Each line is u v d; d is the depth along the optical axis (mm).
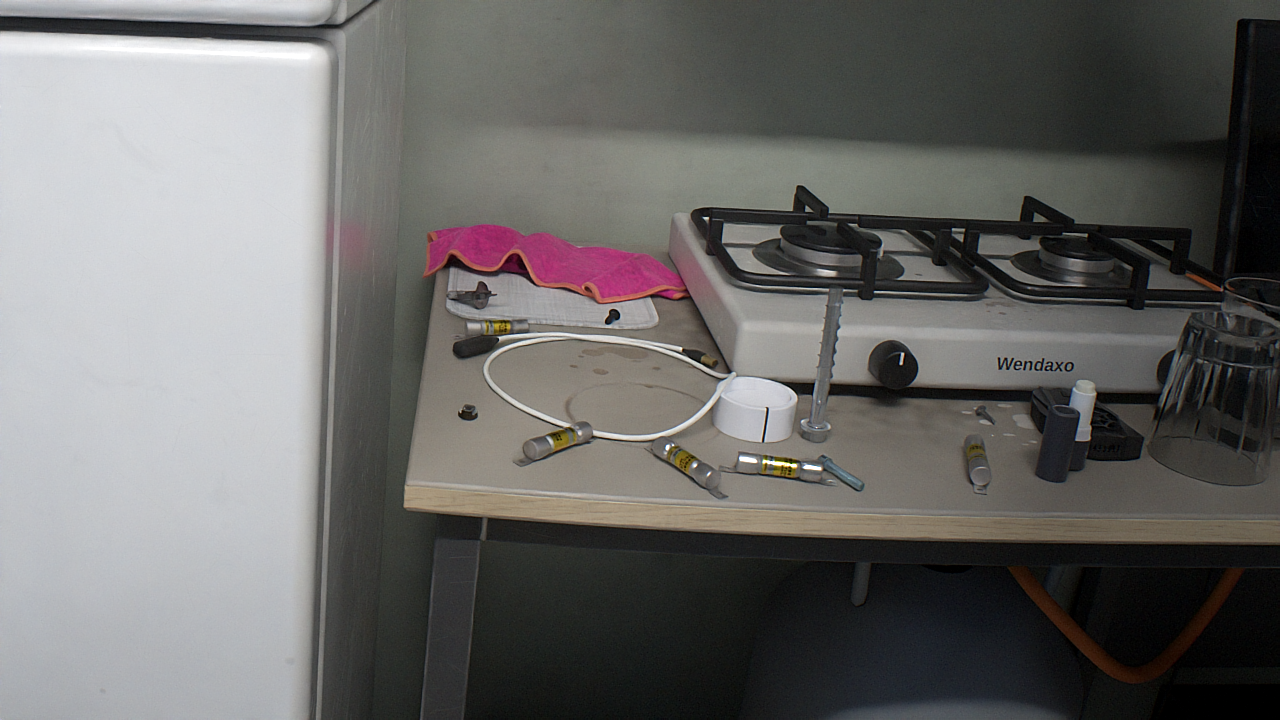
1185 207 1046
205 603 613
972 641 800
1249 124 863
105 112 576
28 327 605
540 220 1184
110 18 575
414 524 1267
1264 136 863
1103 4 1034
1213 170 1034
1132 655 1094
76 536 621
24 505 624
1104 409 684
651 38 1132
